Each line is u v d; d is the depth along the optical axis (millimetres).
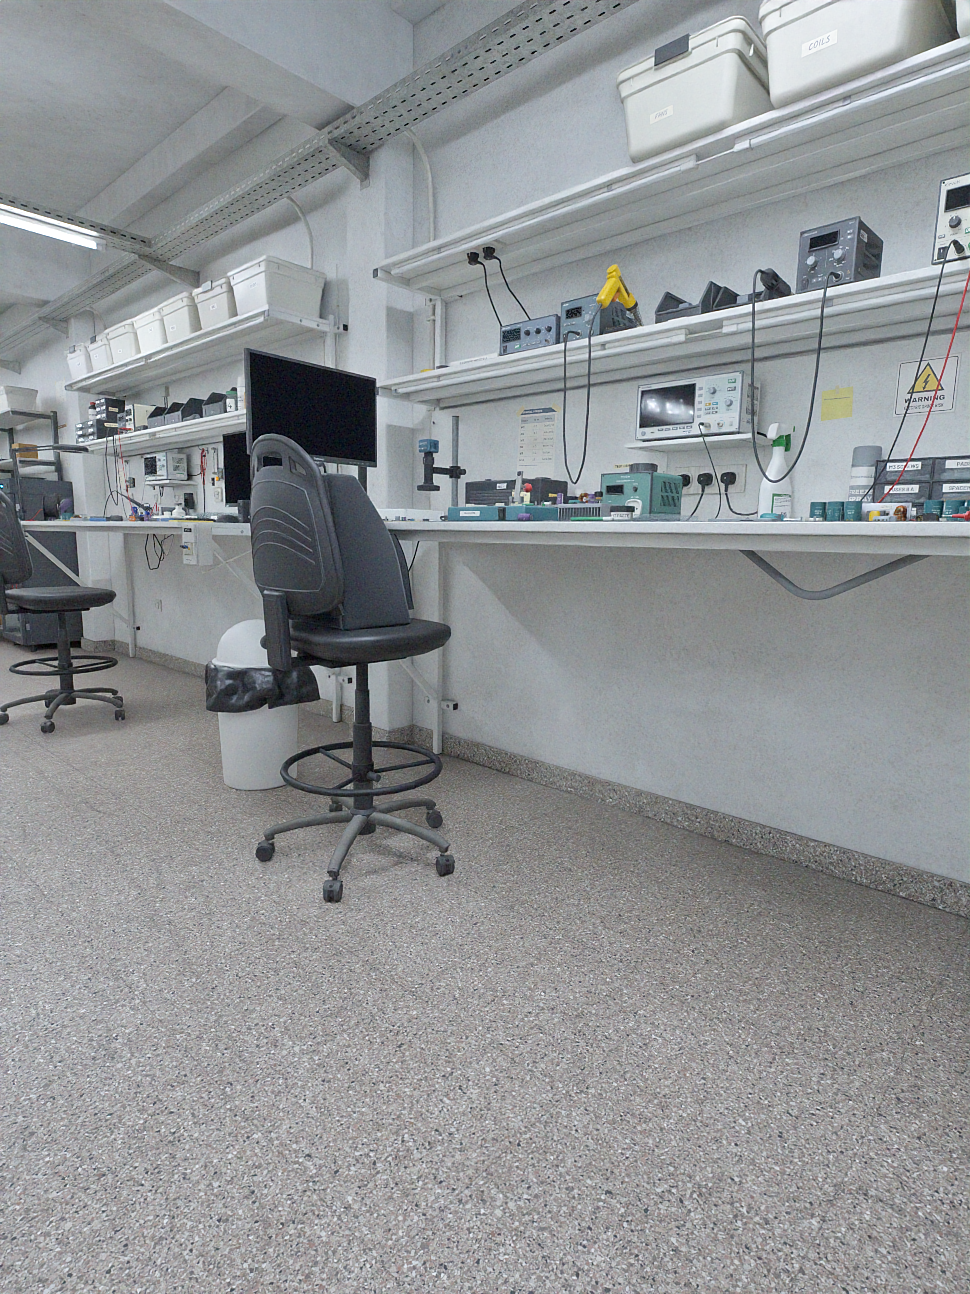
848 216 1853
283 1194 1033
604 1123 1167
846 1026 1410
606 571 2466
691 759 2320
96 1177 1054
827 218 1886
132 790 2616
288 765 2080
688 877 2019
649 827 2362
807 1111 1199
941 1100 1227
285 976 1538
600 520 1556
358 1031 1373
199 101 3661
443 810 2477
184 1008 1430
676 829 2350
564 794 2651
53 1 2983
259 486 1813
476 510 1837
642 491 1800
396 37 2756
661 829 2348
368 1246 959
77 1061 1283
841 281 1572
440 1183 1054
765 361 1970
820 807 2057
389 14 2721
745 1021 1420
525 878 1996
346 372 2359
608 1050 1333
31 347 6236
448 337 2856
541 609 2678
